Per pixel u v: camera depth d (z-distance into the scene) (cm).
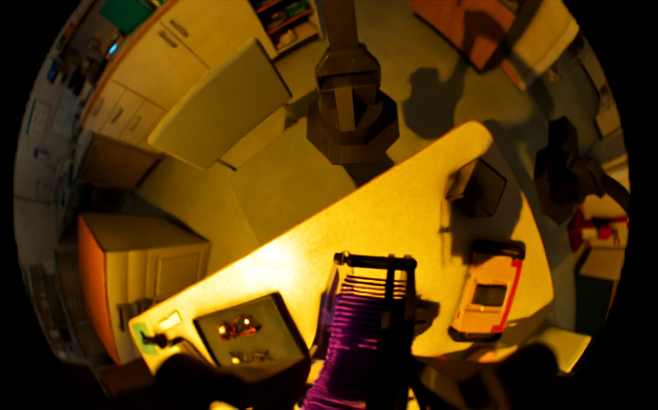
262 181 73.4
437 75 109.5
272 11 106.8
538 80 89.2
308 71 128.5
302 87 127.7
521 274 29.4
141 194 154.0
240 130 58.3
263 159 74.4
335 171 68.2
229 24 83.2
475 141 35.1
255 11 84.7
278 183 72.0
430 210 35.9
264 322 39.3
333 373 8.2
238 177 75.9
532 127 90.5
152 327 47.8
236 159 131.5
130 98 81.2
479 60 89.8
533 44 58.0
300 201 69.6
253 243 122.0
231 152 133.1
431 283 34.2
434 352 31.8
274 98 55.3
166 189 145.0
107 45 53.2
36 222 62.5
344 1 16.5
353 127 31.9
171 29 64.9
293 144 72.5
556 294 71.9
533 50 61.3
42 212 76.8
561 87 80.9
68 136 81.2
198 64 95.7
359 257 13.6
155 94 92.8
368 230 38.0
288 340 37.8
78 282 92.1
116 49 61.0
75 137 89.3
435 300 33.5
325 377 8.7
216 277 43.7
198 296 44.4
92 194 115.0
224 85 42.5
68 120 72.0
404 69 114.6
